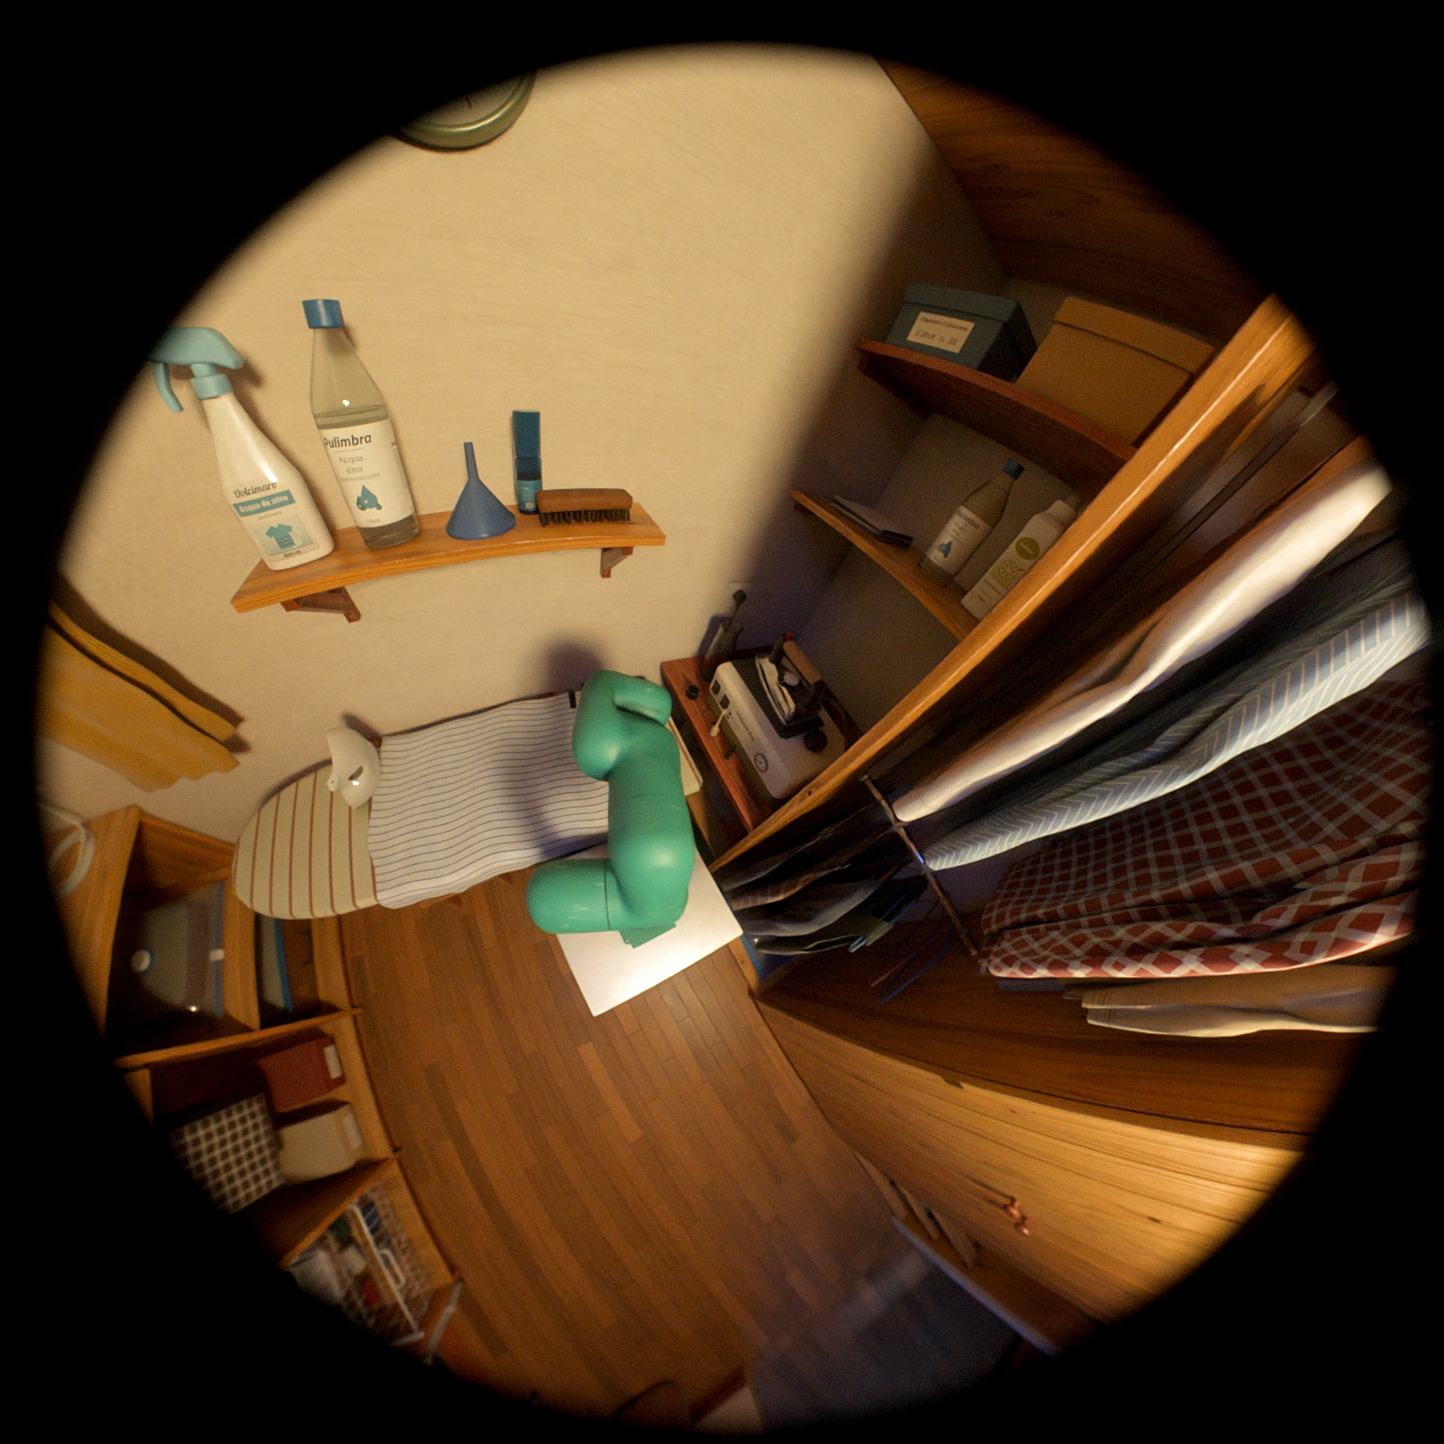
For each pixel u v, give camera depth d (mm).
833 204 169
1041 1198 192
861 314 324
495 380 248
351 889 381
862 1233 634
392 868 434
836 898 816
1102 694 192
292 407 132
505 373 247
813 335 345
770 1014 1028
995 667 451
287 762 435
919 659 840
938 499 634
